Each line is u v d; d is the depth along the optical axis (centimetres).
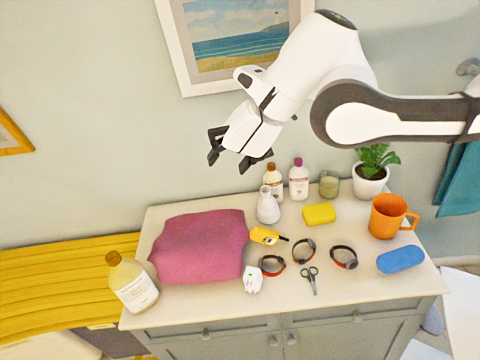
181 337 101.4
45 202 125.4
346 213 110.8
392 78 96.9
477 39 90.9
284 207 117.1
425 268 91.4
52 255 134.4
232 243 98.0
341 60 46.0
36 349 134.5
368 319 100.2
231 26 82.8
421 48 90.9
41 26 81.6
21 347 130.6
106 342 138.3
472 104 37.5
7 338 118.2
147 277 89.5
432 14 85.0
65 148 108.0
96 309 112.2
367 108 39.0
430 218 147.0
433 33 88.3
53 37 83.3
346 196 116.8
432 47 91.0
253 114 53.8
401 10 83.6
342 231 105.3
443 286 86.9
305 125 107.0
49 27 81.8
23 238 140.1
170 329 98.4
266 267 99.1
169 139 107.8
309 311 95.0
